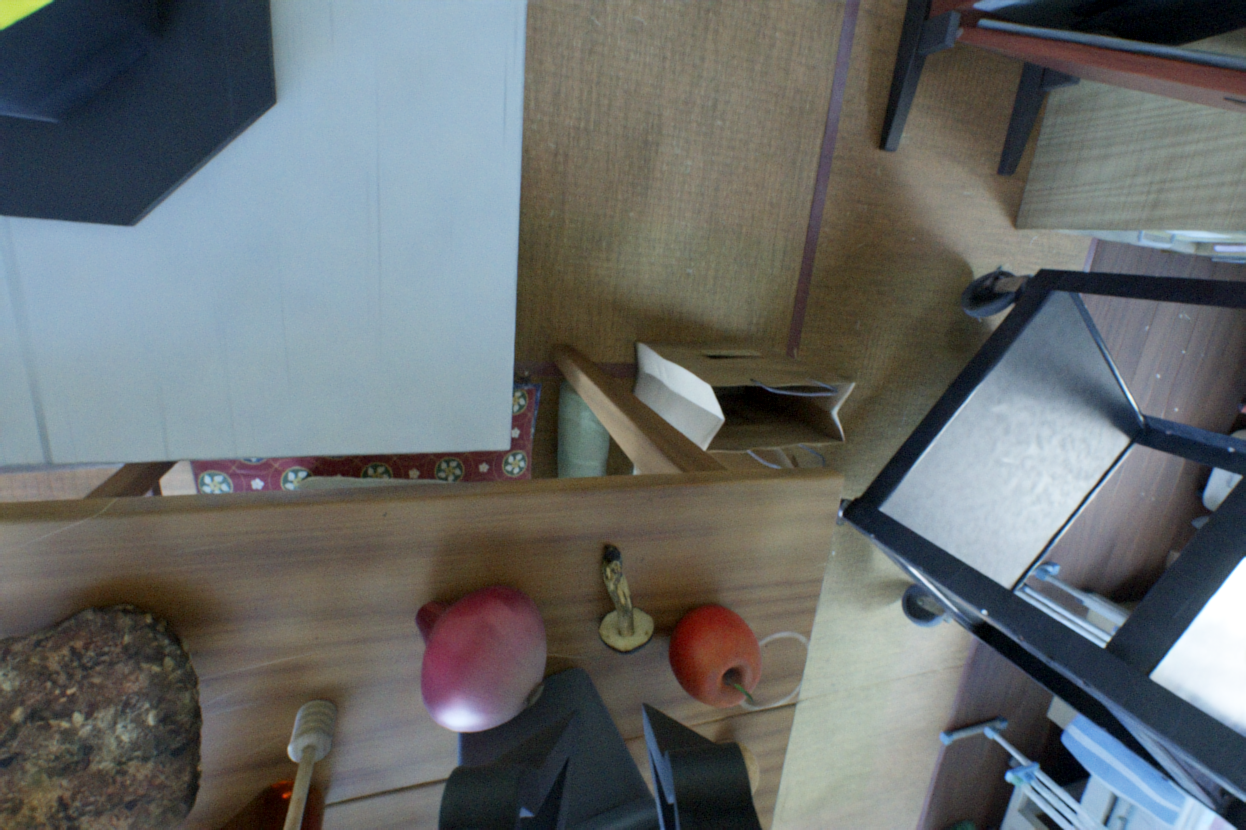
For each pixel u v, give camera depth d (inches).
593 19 35.70
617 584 13.95
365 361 12.06
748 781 5.62
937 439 45.75
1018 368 46.65
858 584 58.67
